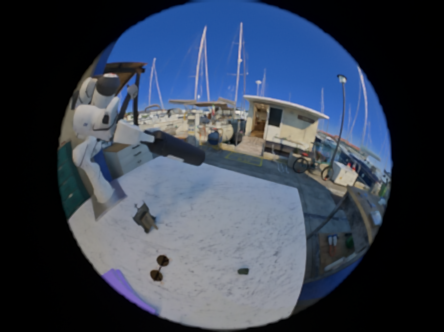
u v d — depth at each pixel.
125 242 0.198
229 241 0.330
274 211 0.471
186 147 0.378
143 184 0.555
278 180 1.975
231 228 0.386
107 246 0.115
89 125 0.076
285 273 0.174
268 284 0.149
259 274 0.196
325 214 1.048
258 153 3.323
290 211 0.461
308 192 1.610
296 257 0.224
